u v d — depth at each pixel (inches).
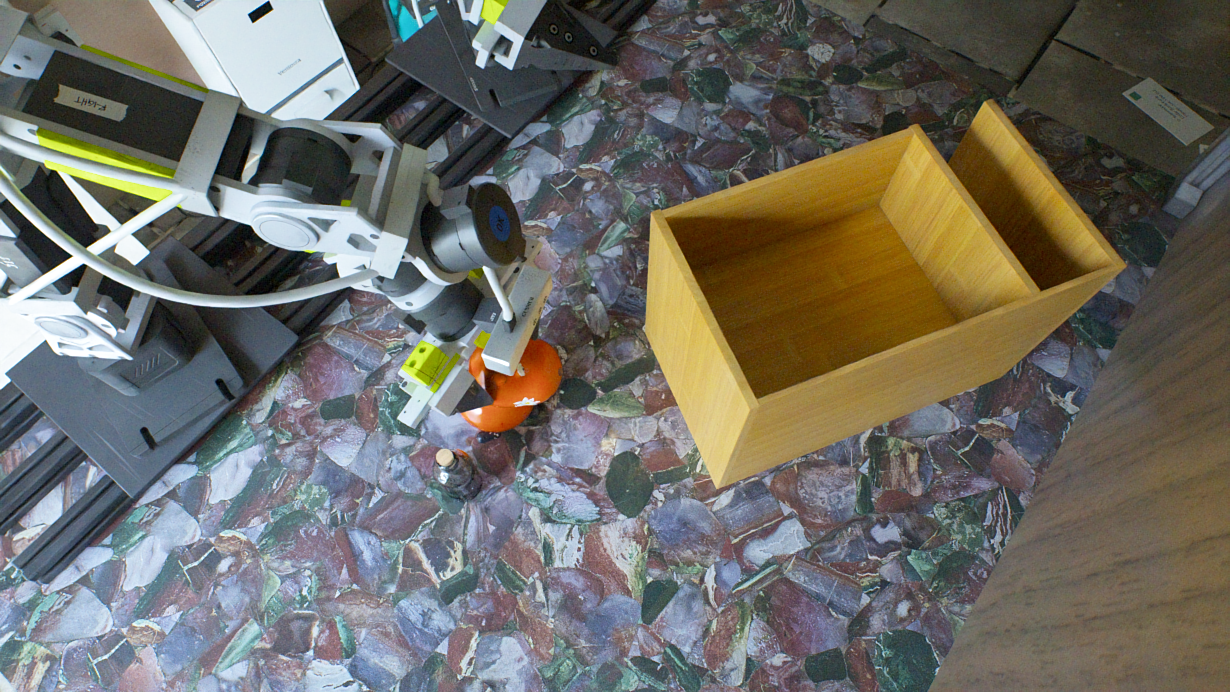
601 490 31.30
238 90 69.43
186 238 37.20
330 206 19.10
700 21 42.92
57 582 30.04
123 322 28.07
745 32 42.49
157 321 30.08
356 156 21.32
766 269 30.00
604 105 40.33
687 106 40.21
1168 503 20.10
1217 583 15.96
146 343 29.69
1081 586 21.71
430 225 21.18
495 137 37.99
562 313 34.92
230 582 29.93
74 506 30.14
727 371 23.77
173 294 18.16
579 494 31.24
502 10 19.48
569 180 38.22
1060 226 26.55
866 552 30.04
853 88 40.57
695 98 40.44
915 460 31.64
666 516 30.79
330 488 31.52
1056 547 25.23
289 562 30.23
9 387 33.87
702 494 31.16
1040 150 38.57
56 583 30.02
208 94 19.39
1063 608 21.88
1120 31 86.95
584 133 39.52
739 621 29.00
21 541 30.76
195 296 18.41
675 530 30.54
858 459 31.70
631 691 28.01
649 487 31.32
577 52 20.06
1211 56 85.01
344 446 32.30
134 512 31.21
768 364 28.21
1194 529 18.12
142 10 70.17
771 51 41.83
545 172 38.46
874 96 40.30
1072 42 86.31
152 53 73.17
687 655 28.51
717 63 41.51
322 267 36.21
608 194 37.80
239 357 32.62
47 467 30.86
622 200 37.63
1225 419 20.14
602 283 35.58
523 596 29.53
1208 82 83.36
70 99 17.86
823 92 40.48
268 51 69.36
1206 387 22.43
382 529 30.74
